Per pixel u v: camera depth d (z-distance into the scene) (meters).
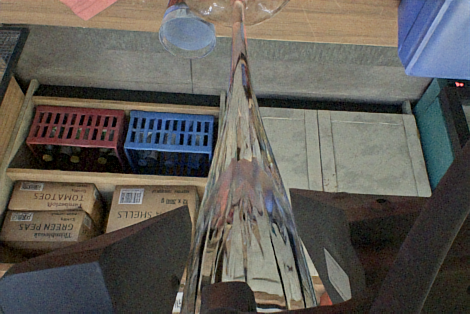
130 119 1.850
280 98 1.950
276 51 1.686
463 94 1.662
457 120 1.596
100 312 0.109
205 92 1.928
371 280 0.094
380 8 0.401
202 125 1.856
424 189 1.691
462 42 0.326
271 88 1.889
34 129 1.798
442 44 0.328
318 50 1.676
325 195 0.138
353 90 1.888
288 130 1.805
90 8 0.408
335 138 1.797
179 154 2.155
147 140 1.858
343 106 1.951
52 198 1.674
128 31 1.623
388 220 0.100
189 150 1.787
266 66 1.768
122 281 0.116
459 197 0.070
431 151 1.751
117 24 0.428
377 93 1.902
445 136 1.646
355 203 0.113
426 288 0.064
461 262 0.091
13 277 0.105
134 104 1.854
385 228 0.101
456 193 0.071
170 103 1.905
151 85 1.898
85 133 1.868
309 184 1.673
